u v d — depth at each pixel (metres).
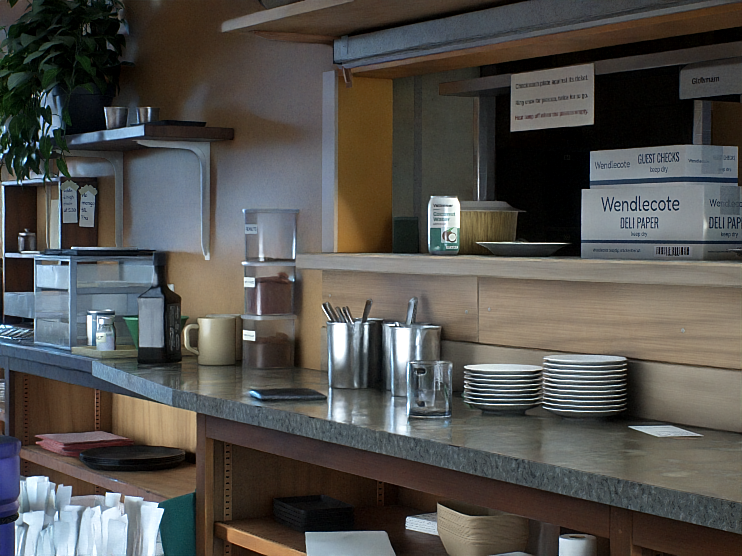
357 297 3.681
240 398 3.173
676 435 2.608
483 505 2.449
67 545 0.820
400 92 4.731
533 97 3.405
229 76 4.254
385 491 3.515
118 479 4.135
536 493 2.335
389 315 3.564
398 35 3.434
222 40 4.287
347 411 2.948
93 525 0.827
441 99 4.804
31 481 0.921
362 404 3.071
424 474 2.588
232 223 4.246
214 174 4.336
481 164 3.741
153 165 4.681
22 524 0.816
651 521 2.123
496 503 2.420
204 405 3.235
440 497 3.393
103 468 4.276
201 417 3.295
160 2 4.629
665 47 8.577
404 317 3.511
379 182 3.824
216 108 4.322
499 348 3.205
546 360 2.839
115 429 4.911
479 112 3.735
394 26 3.509
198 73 4.416
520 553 2.765
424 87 4.772
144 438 4.722
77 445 4.565
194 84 4.438
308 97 3.890
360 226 3.800
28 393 4.791
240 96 4.200
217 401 3.184
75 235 5.014
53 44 4.685
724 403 2.666
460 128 4.840
